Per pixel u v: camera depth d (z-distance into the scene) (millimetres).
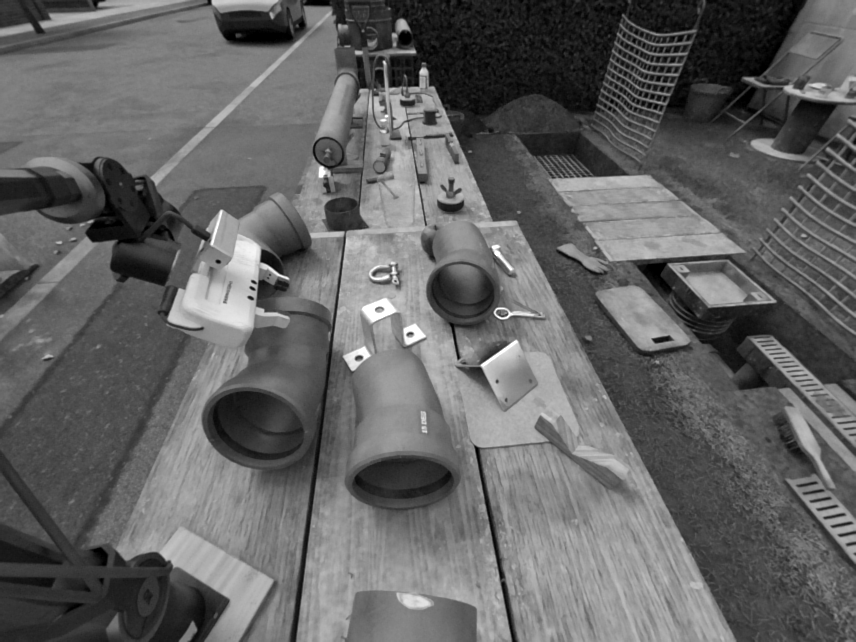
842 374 1632
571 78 3937
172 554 405
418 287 749
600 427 521
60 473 1254
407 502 440
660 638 357
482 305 675
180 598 332
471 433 512
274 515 441
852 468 1266
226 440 448
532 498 453
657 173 2983
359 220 1144
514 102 3714
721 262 2014
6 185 242
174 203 2681
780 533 1107
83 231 2407
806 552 1068
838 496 1181
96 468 1266
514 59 3848
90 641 248
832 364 1667
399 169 1474
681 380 1509
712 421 1379
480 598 382
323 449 501
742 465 1258
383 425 395
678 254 2164
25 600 206
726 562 1056
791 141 3179
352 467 375
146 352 1647
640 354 1620
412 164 1510
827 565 1042
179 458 493
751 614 967
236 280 447
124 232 366
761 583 1019
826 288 1926
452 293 714
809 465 1256
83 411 1429
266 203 757
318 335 525
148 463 1278
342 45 2620
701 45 3894
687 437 1334
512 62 3768
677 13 3629
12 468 218
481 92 3970
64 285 1999
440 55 3759
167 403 1454
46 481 1234
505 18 3523
